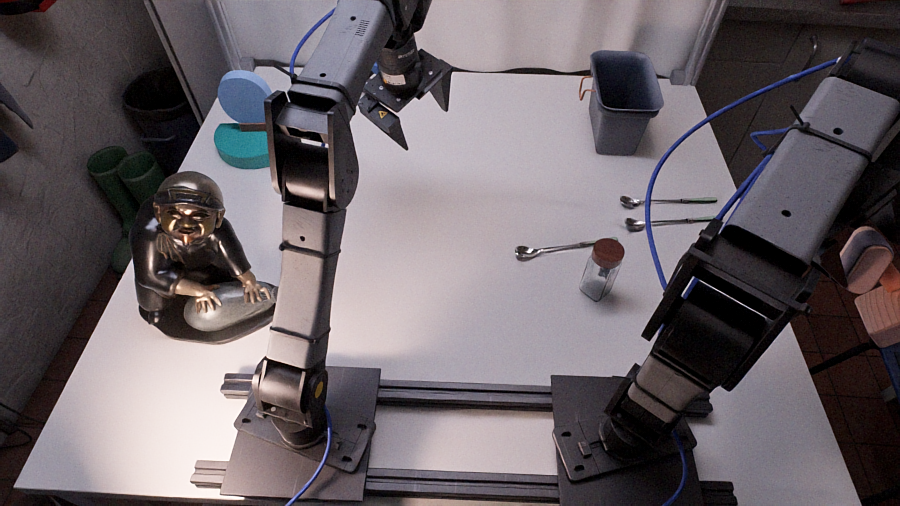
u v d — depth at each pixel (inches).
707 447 30.57
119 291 36.83
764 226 14.85
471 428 31.14
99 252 75.50
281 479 27.89
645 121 42.63
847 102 16.34
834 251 22.30
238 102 43.35
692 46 50.78
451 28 51.28
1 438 61.25
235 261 33.28
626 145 44.99
